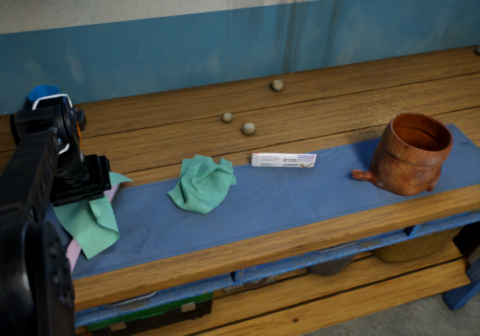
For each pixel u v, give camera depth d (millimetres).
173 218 859
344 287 1501
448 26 1317
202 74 1173
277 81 1169
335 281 1517
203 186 914
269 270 978
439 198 922
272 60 1209
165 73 1134
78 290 743
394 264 1575
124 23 999
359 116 1116
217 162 977
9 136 1017
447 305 1691
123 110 1101
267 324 1397
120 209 871
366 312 1438
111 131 1042
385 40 1282
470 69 1297
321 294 1479
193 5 1018
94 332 1251
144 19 1007
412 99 1178
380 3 1176
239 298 1459
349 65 1291
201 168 936
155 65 1107
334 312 1434
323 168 974
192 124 1071
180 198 888
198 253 804
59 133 554
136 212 866
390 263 1577
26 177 347
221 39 1109
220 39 1108
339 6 1143
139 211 869
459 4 1265
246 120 1089
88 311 884
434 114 1135
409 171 857
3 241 211
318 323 1405
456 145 1044
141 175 941
